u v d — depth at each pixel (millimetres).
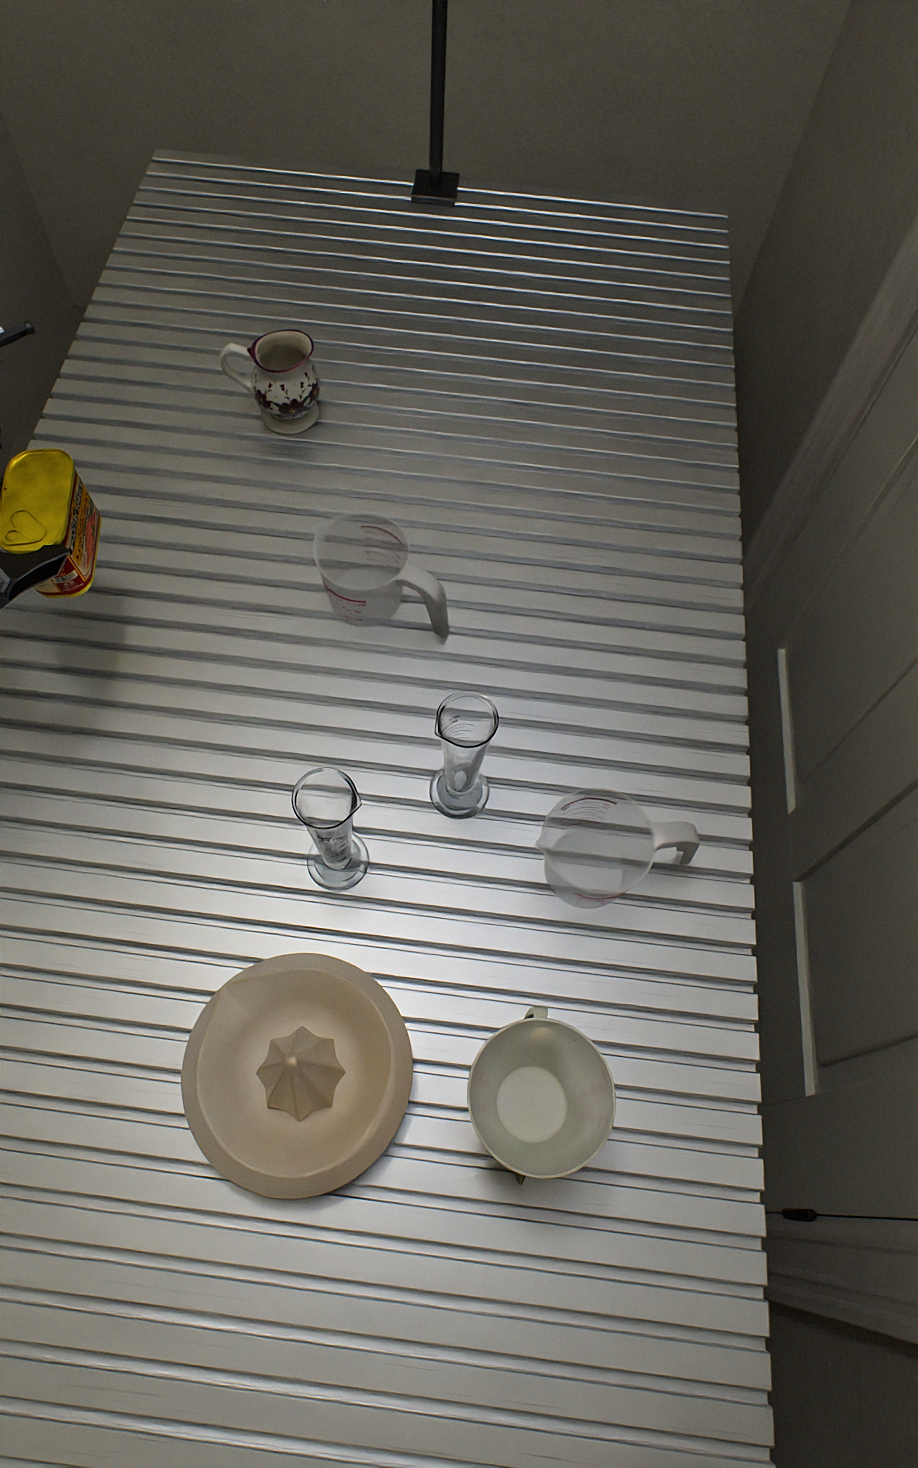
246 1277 724
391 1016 767
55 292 2090
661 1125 772
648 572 1031
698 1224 740
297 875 861
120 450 1087
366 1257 722
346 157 1804
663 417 1138
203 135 1795
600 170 1774
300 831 881
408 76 1660
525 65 1624
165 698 941
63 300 2132
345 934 844
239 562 1019
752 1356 700
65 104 1769
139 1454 663
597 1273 732
